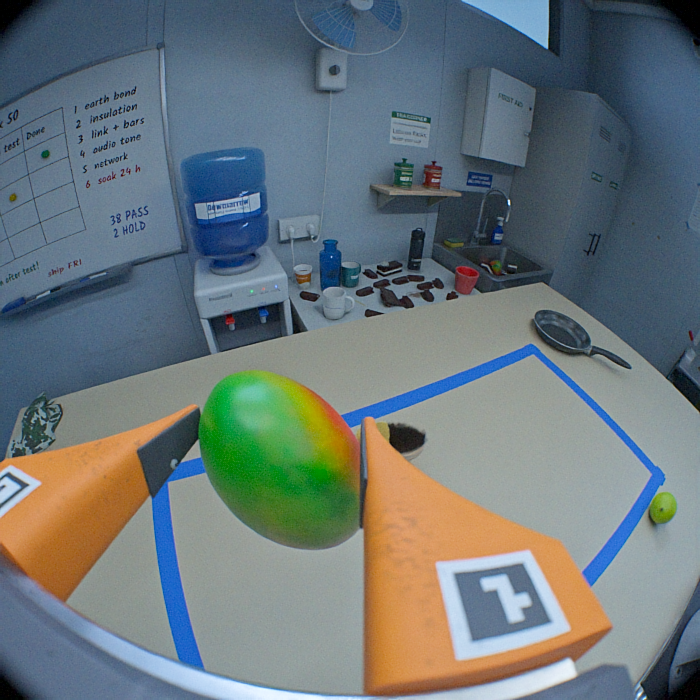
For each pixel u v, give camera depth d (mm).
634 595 247
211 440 88
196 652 241
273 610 307
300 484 87
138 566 320
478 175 1360
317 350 725
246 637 272
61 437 470
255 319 1123
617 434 519
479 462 496
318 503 91
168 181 861
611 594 266
